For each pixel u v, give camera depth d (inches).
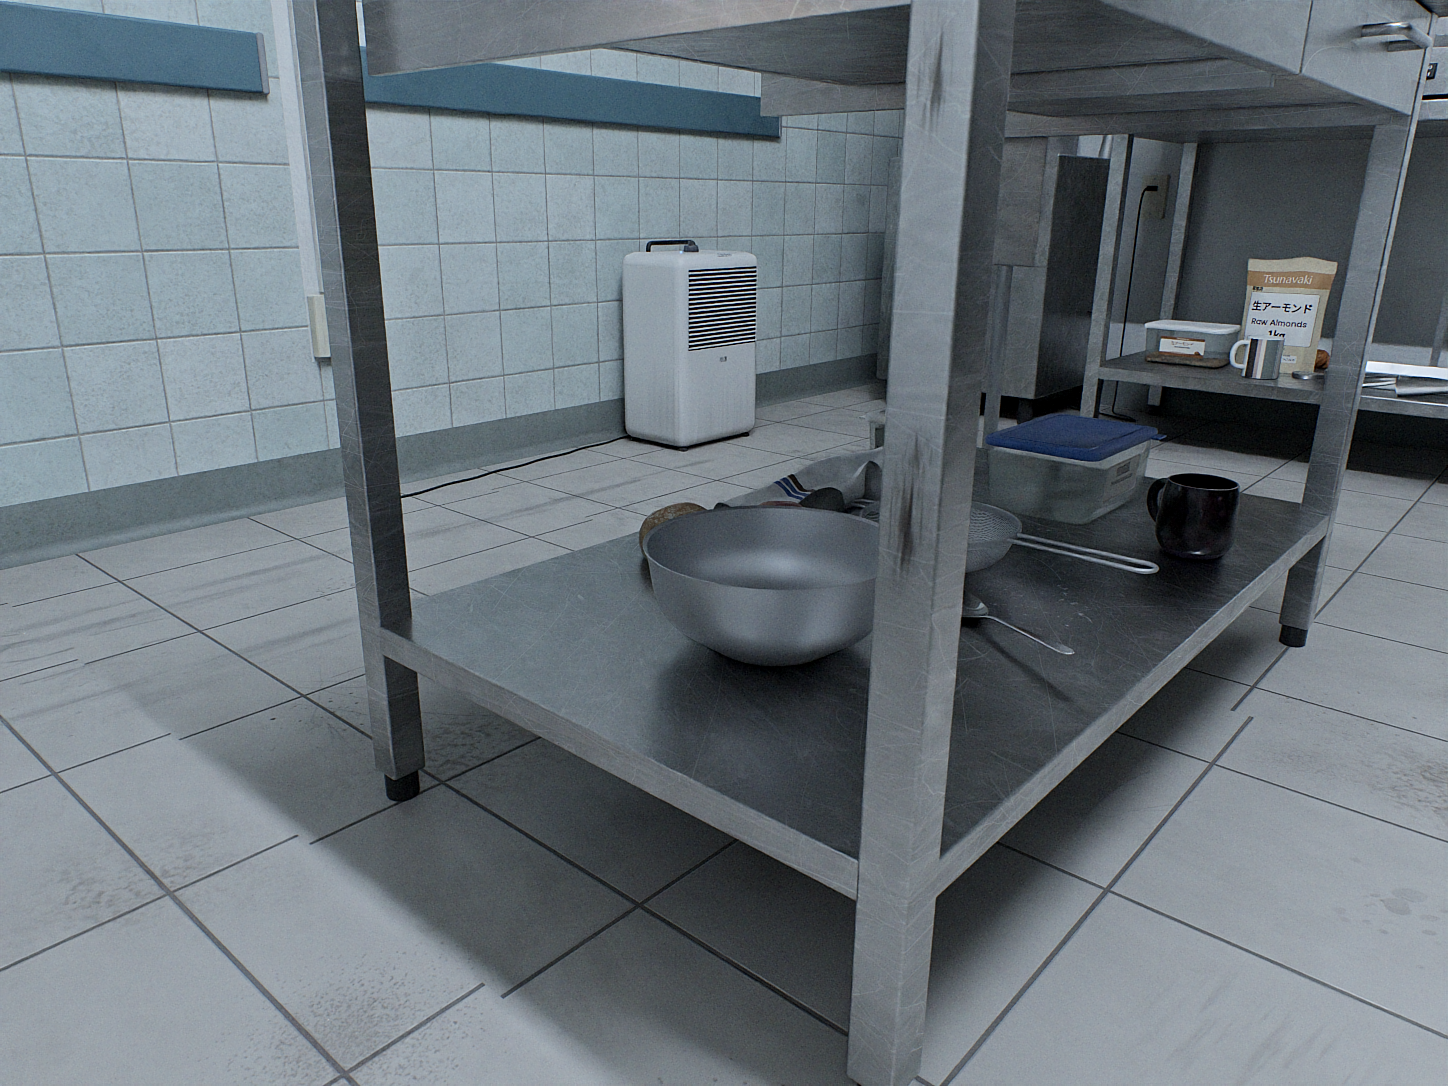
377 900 35.84
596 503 83.25
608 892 36.38
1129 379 102.13
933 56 19.21
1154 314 120.55
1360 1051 29.85
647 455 99.20
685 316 96.31
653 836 39.62
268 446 79.59
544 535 75.15
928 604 22.12
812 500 49.22
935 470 21.23
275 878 36.95
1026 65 37.41
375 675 39.93
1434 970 33.06
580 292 99.55
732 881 37.04
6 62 61.63
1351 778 44.16
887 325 122.10
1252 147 109.97
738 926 34.74
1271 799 42.53
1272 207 110.02
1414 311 103.83
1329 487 54.15
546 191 94.01
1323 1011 31.32
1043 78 39.02
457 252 88.42
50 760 44.52
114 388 70.58
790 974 32.60
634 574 44.62
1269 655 56.24
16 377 66.14
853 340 136.06
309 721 48.07
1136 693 34.95
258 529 75.84
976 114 19.14
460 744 46.18
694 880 37.08
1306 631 57.07
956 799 27.97
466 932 34.32
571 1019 30.72
